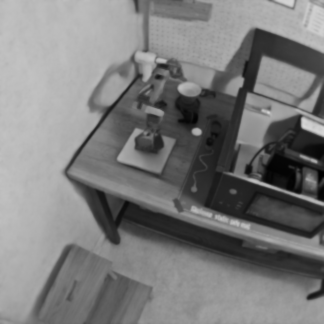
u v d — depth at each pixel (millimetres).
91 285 925
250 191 656
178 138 982
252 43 886
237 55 995
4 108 533
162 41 1075
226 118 1060
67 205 1006
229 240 1353
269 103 871
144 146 919
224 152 682
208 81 1188
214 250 1320
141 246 1543
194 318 1263
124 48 1040
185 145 961
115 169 887
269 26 827
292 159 750
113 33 903
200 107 1097
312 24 727
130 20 984
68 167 936
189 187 848
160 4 865
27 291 811
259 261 1271
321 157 842
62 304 860
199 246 1344
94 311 1061
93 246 1416
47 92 681
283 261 1261
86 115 948
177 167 899
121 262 1472
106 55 924
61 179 910
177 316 1272
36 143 709
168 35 1040
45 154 771
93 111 989
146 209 1446
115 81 1078
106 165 897
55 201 907
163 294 1357
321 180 764
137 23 1056
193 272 1444
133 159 895
